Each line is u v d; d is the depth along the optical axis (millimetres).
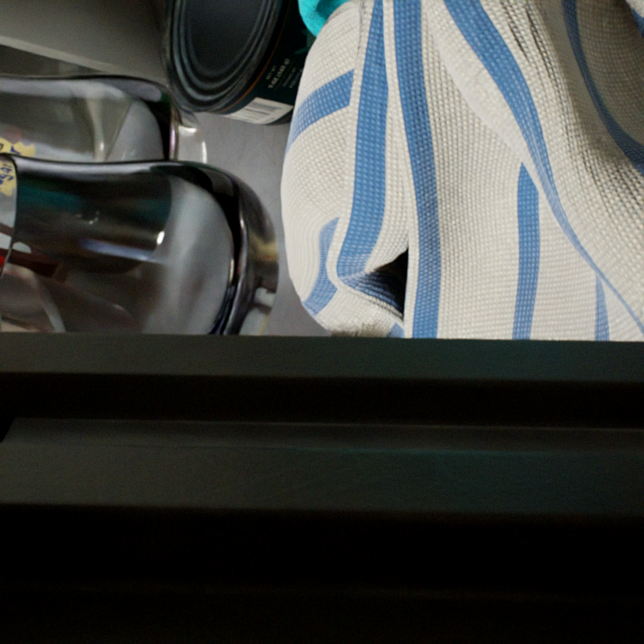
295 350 91
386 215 444
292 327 566
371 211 444
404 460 75
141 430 86
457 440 84
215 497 71
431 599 70
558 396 86
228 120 646
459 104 434
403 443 84
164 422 87
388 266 477
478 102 409
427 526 70
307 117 477
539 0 402
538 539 70
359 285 467
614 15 423
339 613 69
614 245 374
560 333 434
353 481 73
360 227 447
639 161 382
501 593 70
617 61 418
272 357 89
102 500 71
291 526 70
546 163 389
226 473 74
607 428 86
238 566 71
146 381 87
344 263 456
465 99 417
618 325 408
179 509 70
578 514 69
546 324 440
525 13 398
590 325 423
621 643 66
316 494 71
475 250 460
